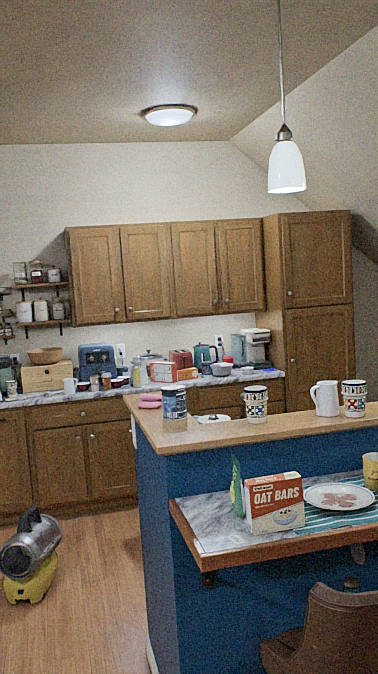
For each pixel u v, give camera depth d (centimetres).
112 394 421.5
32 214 458.3
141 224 447.8
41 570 320.1
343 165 403.3
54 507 429.8
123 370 461.7
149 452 211.0
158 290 454.1
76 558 365.1
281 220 439.7
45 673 260.3
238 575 189.7
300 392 455.7
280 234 441.8
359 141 363.5
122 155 469.7
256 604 192.1
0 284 457.7
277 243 444.3
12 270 458.8
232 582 189.4
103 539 389.0
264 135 437.4
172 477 181.5
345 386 193.4
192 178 484.4
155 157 475.9
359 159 382.8
